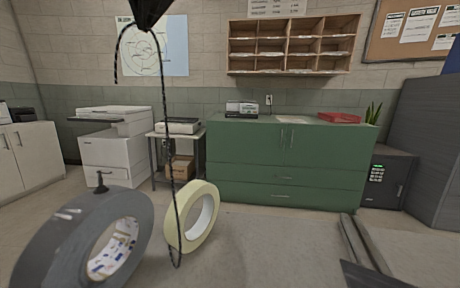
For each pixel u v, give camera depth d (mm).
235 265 270
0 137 1706
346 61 1686
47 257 165
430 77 1634
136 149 1984
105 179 1957
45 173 2059
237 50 1996
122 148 1827
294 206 1783
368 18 1773
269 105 2106
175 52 2094
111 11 2083
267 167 1670
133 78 2250
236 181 1754
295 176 1655
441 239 338
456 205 1511
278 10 1850
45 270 161
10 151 1773
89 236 190
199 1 1931
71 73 2348
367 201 1800
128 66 2214
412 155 1657
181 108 2263
